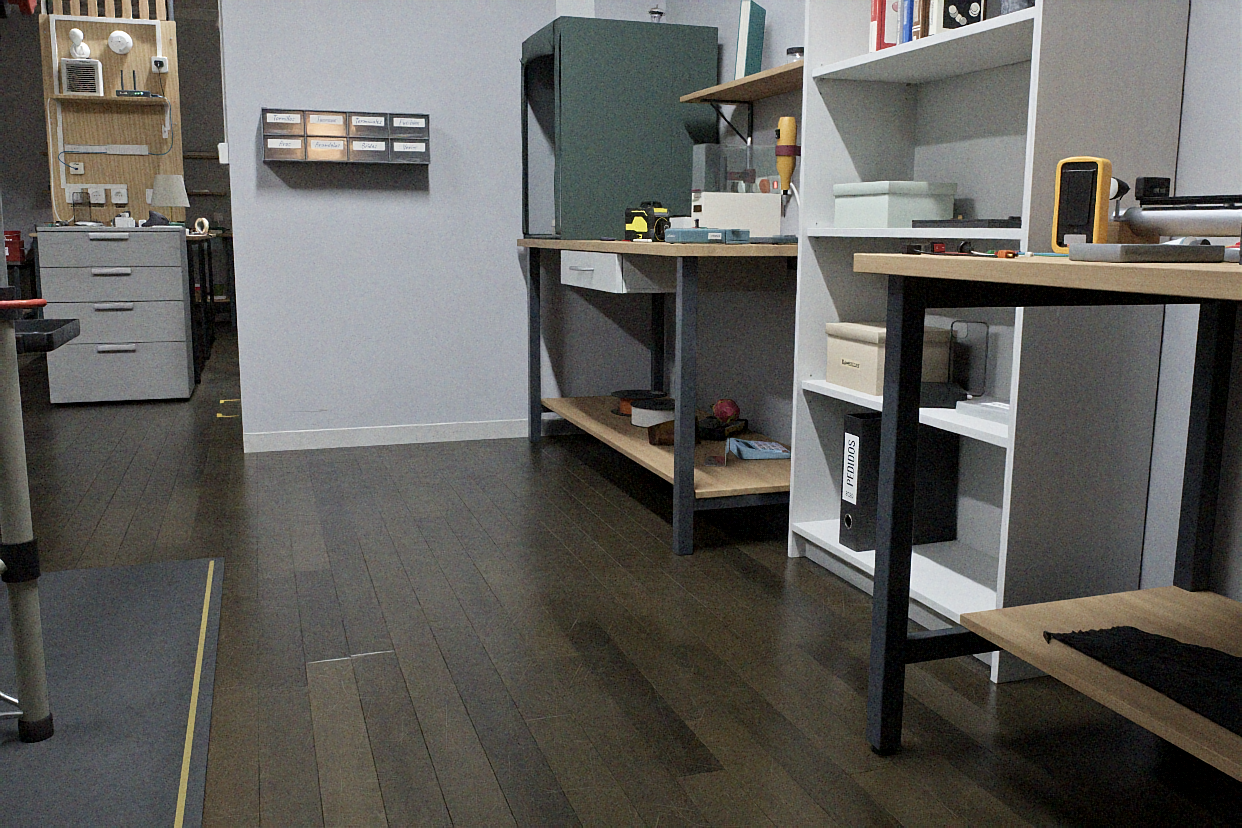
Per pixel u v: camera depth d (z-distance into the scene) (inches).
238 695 71.58
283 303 148.55
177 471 137.84
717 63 139.03
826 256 99.00
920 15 84.32
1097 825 56.28
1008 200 88.06
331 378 152.30
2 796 58.02
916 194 89.87
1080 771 62.02
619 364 166.03
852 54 96.57
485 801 58.52
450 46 150.22
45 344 63.12
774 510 120.53
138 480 132.72
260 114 143.66
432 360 156.55
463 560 101.51
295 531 110.81
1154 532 75.66
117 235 185.54
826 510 103.40
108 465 141.02
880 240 100.56
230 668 75.99
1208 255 46.29
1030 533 73.04
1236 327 68.39
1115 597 68.69
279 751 63.92
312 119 140.44
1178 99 71.25
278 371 149.80
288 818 56.59
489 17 151.29
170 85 201.02
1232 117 67.84
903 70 91.02
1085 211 60.23
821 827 56.13
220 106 352.92
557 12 154.20
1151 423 74.98
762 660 78.19
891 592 61.97
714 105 139.75
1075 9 67.50
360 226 150.23
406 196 151.60
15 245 316.71
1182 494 70.02
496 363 159.71
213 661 76.80
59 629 82.58
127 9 196.61
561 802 58.49
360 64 146.75
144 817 56.19
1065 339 71.37
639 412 136.64
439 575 97.03
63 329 66.89
